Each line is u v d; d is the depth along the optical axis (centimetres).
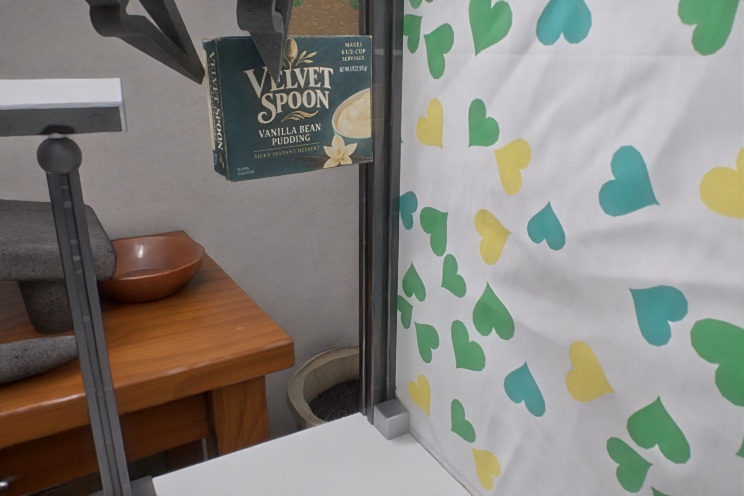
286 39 34.0
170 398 64.2
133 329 72.9
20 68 94.0
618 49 31.7
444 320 51.0
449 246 48.6
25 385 60.2
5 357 58.6
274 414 140.8
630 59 31.1
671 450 32.6
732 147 27.1
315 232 132.5
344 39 38.0
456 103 44.8
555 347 39.5
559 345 39.1
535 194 38.9
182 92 108.6
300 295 135.2
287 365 71.3
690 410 31.2
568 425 39.5
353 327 146.1
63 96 36.2
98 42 98.9
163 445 71.5
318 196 130.3
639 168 31.7
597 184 34.3
